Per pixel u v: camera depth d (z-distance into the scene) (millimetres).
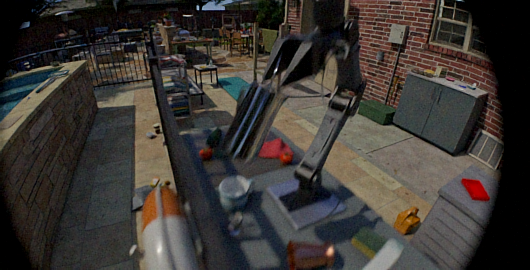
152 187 2096
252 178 896
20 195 1268
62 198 1909
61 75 2557
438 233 1372
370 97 4252
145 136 3073
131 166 2474
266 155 1018
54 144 1990
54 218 1670
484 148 2507
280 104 425
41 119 1793
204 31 14324
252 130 416
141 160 2575
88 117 3272
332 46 473
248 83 5226
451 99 2515
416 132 3055
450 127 2594
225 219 718
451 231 1280
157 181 2116
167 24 6605
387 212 1904
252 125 414
